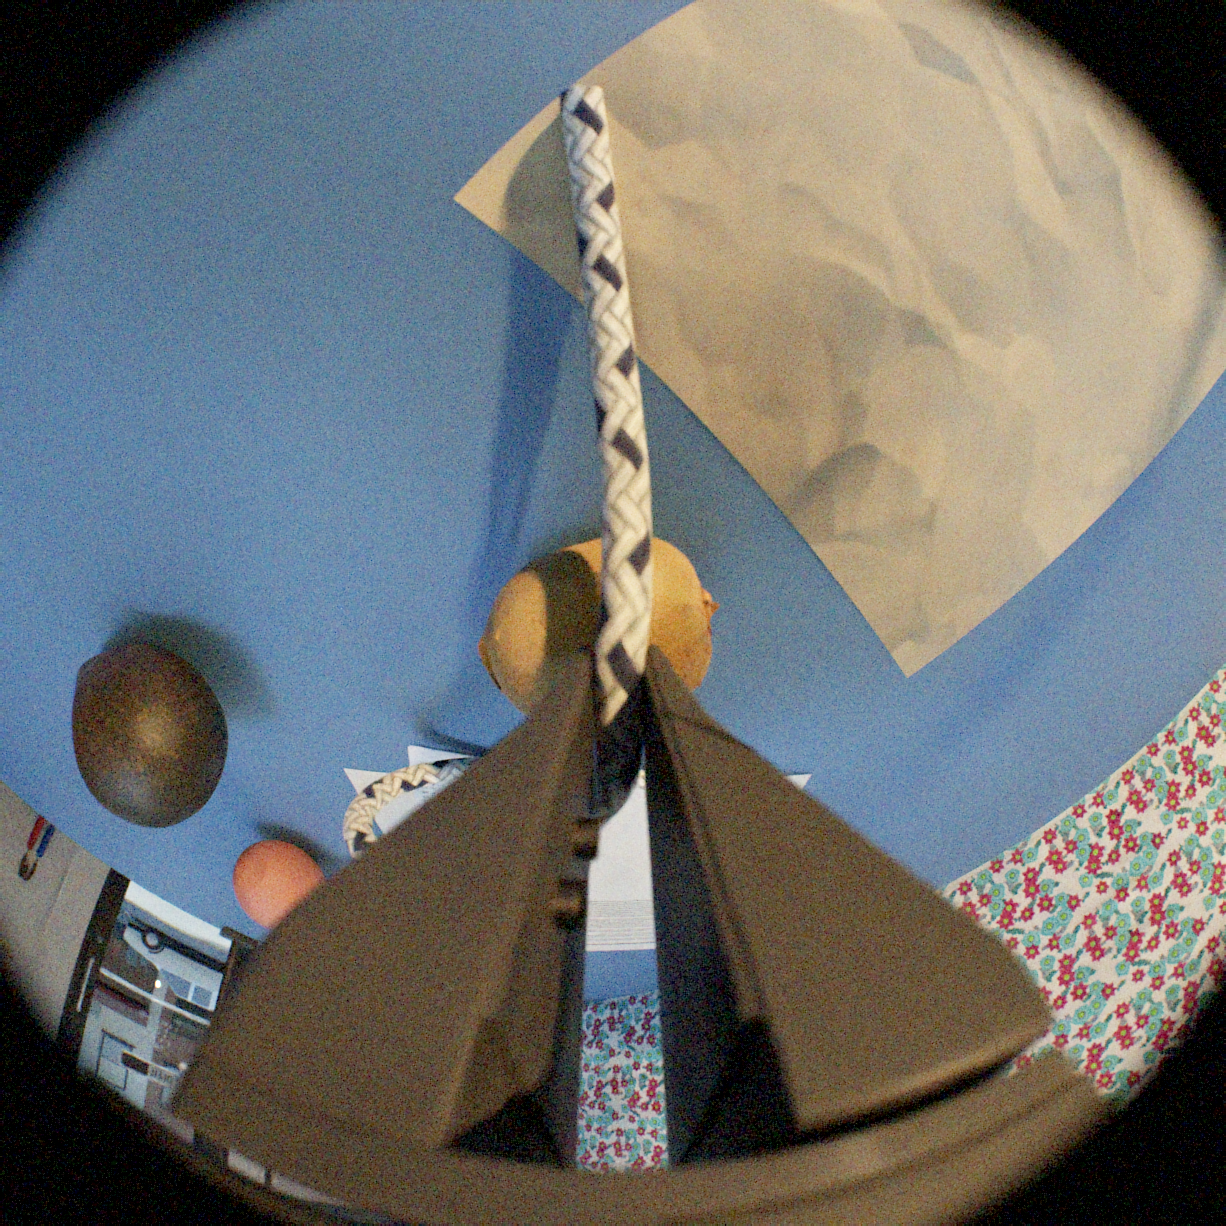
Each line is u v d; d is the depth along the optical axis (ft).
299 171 0.213
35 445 0.280
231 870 0.961
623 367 0.268
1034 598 0.490
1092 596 0.496
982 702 0.609
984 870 1.159
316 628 0.467
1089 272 0.247
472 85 0.196
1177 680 0.700
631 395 0.271
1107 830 0.883
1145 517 0.415
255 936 1.532
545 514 0.406
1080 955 0.728
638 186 0.254
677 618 0.336
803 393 0.349
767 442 0.374
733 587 0.460
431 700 0.536
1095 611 0.515
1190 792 0.686
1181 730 0.799
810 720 0.591
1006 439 0.365
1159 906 0.600
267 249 0.246
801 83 0.195
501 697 0.536
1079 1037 0.554
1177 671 0.673
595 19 0.166
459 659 0.500
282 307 0.278
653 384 0.345
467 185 0.245
